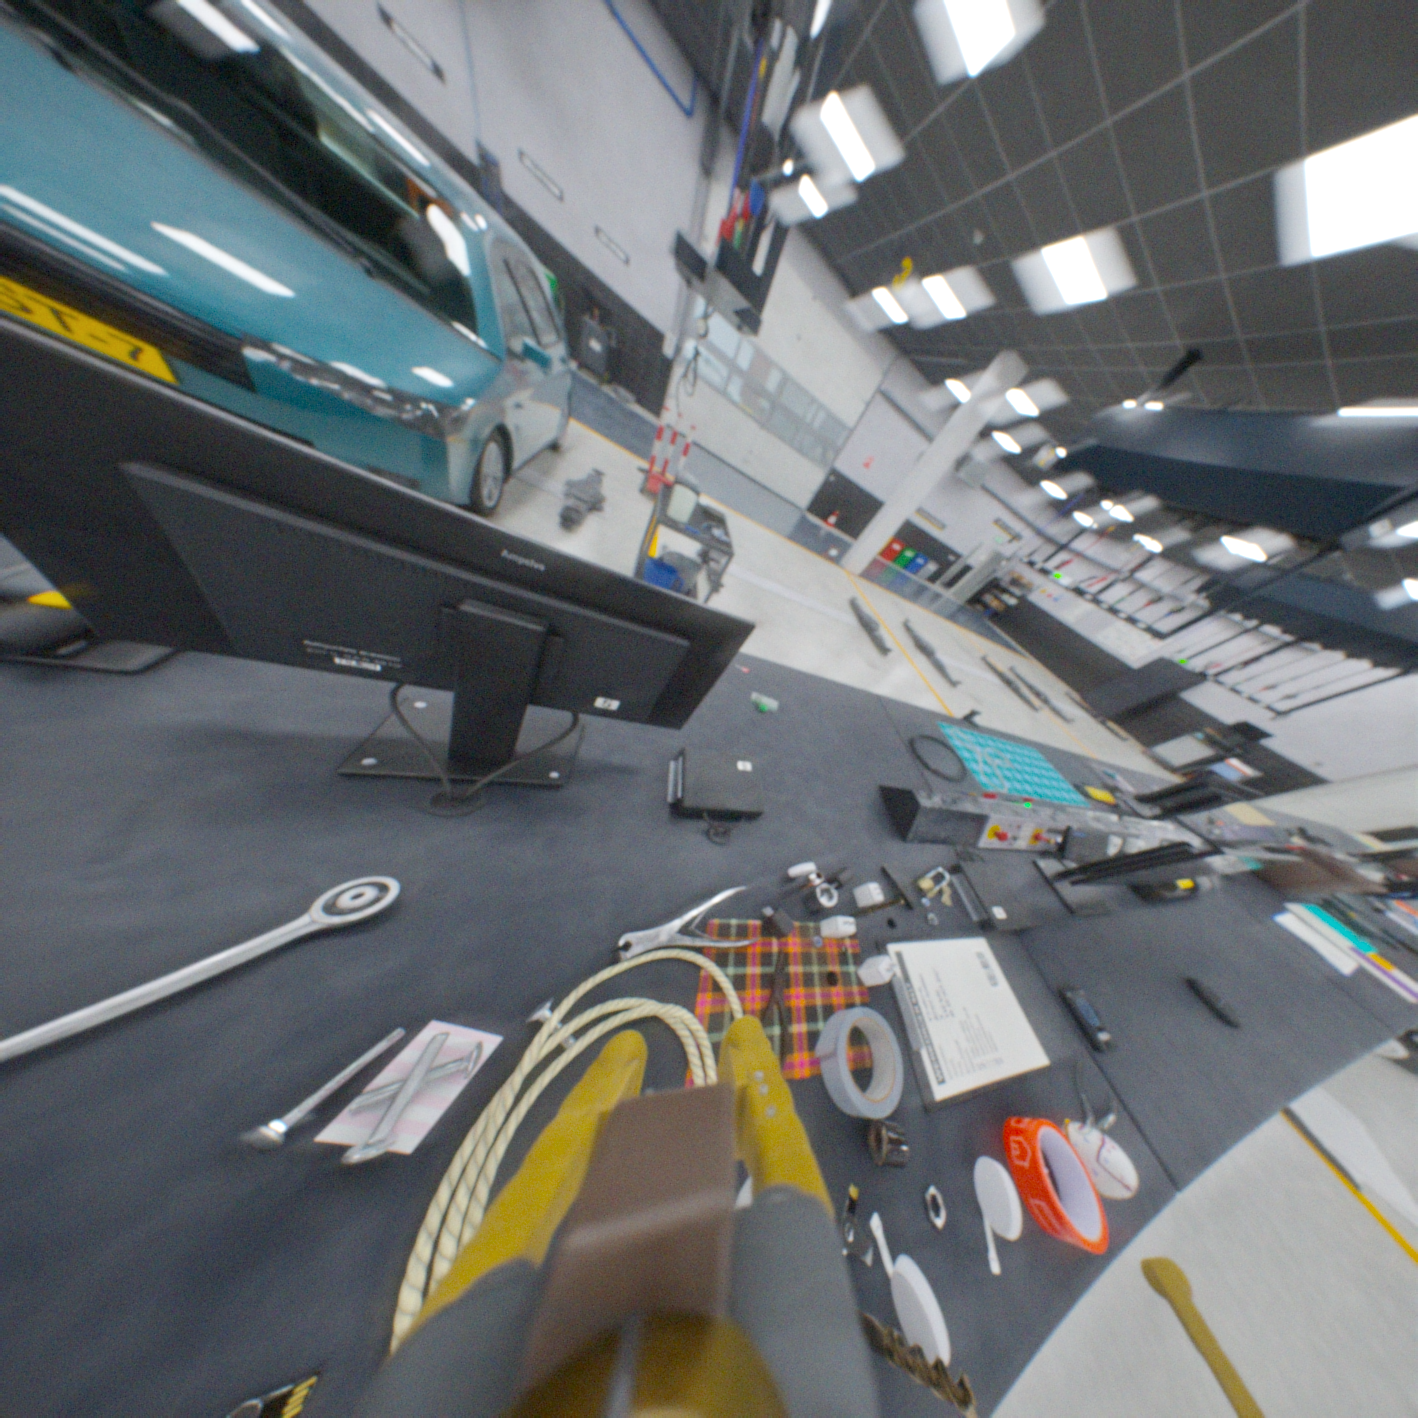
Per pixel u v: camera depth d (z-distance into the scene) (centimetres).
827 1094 56.9
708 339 857.1
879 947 75.9
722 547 259.7
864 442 1038.4
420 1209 39.4
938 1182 57.7
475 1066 39.0
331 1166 38.9
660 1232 8.9
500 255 295.4
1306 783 800.2
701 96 711.7
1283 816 457.8
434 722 65.1
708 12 579.7
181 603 45.0
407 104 696.6
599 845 63.8
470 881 53.4
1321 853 234.6
